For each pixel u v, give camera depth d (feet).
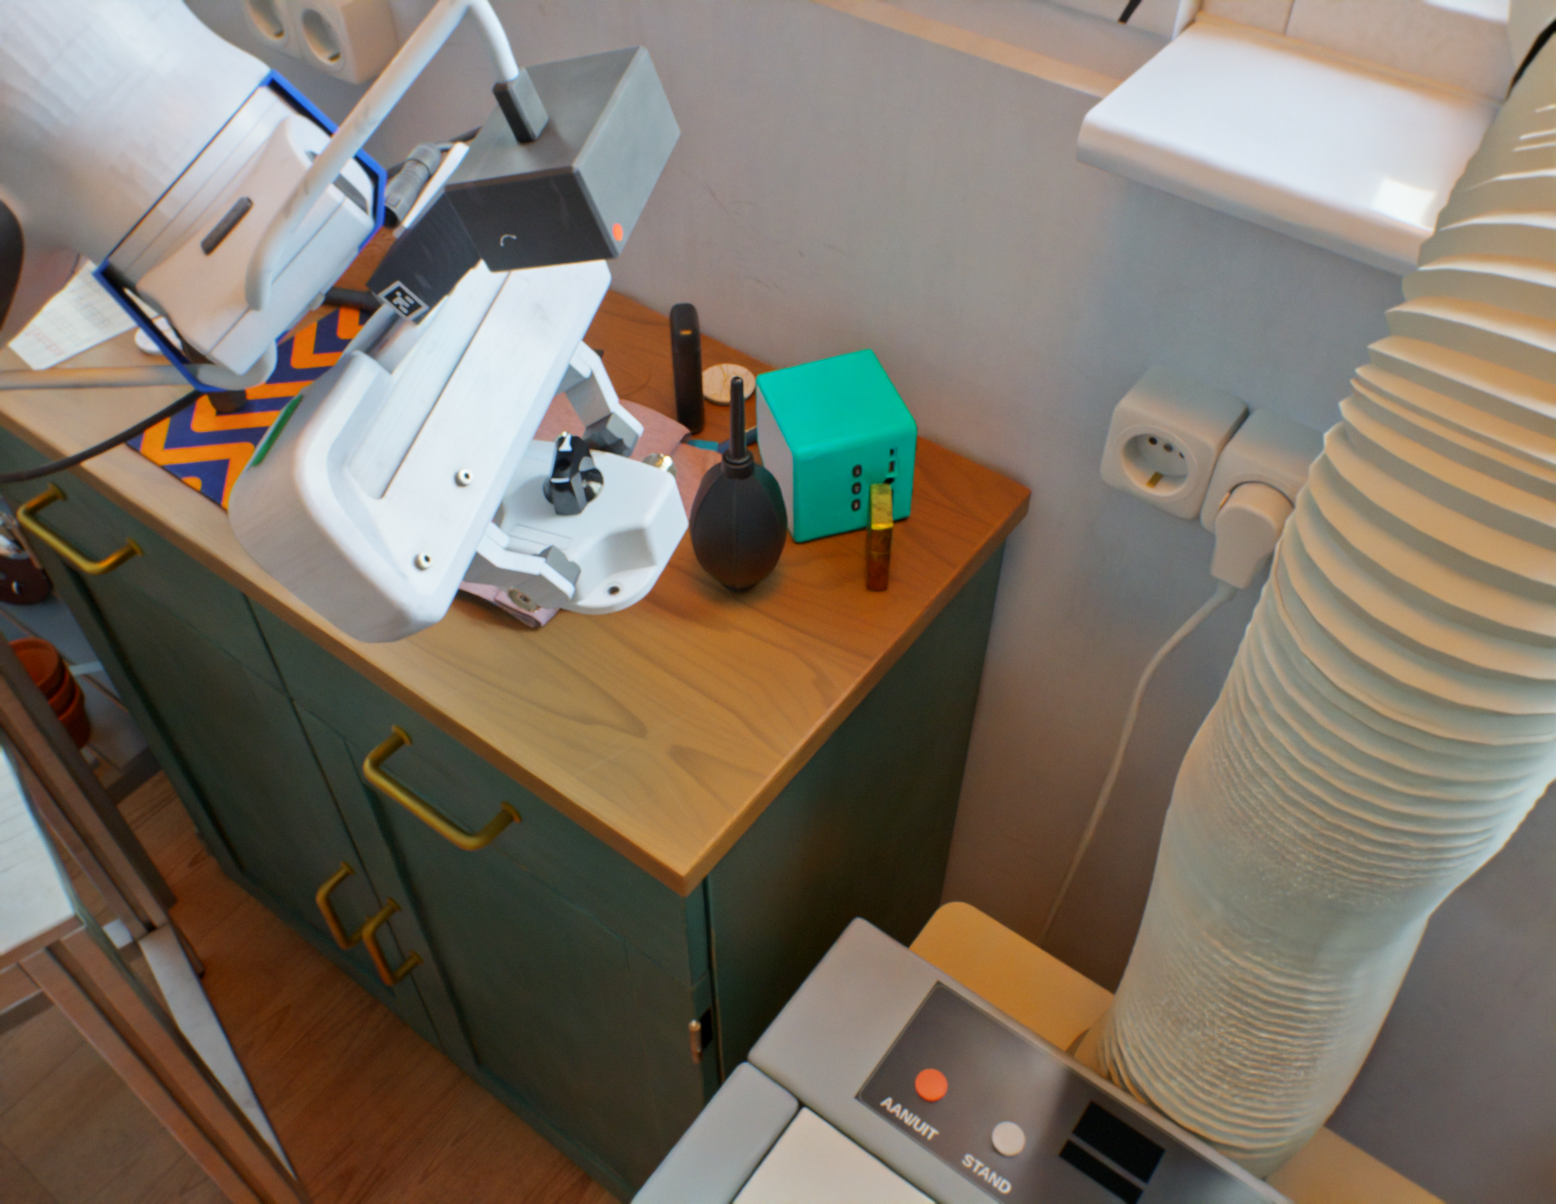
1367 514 1.488
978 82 2.384
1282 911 1.900
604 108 1.279
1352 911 1.839
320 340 3.192
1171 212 2.307
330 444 1.422
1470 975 3.006
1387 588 1.481
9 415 3.028
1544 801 2.586
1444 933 2.976
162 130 1.348
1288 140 1.975
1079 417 2.714
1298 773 1.708
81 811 4.240
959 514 2.815
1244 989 2.097
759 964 2.952
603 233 1.272
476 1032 4.271
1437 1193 3.597
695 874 2.279
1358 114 2.026
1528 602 1.400
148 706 4.237
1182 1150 2.315
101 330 3.226
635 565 1.796
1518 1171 3.327
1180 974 2.189
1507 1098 3.185
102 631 3.957
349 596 1.474
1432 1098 3.361
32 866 2.692
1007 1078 2.399
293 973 5.159
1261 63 2.133
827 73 2.575
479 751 2.474
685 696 2.494
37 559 3.864
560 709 2.474
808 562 2.722
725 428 2.996
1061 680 3.255
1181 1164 2.299
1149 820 3.378
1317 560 1.550
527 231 1.292
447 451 1.567
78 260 1.628
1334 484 1.554
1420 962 3.082
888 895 3.629
